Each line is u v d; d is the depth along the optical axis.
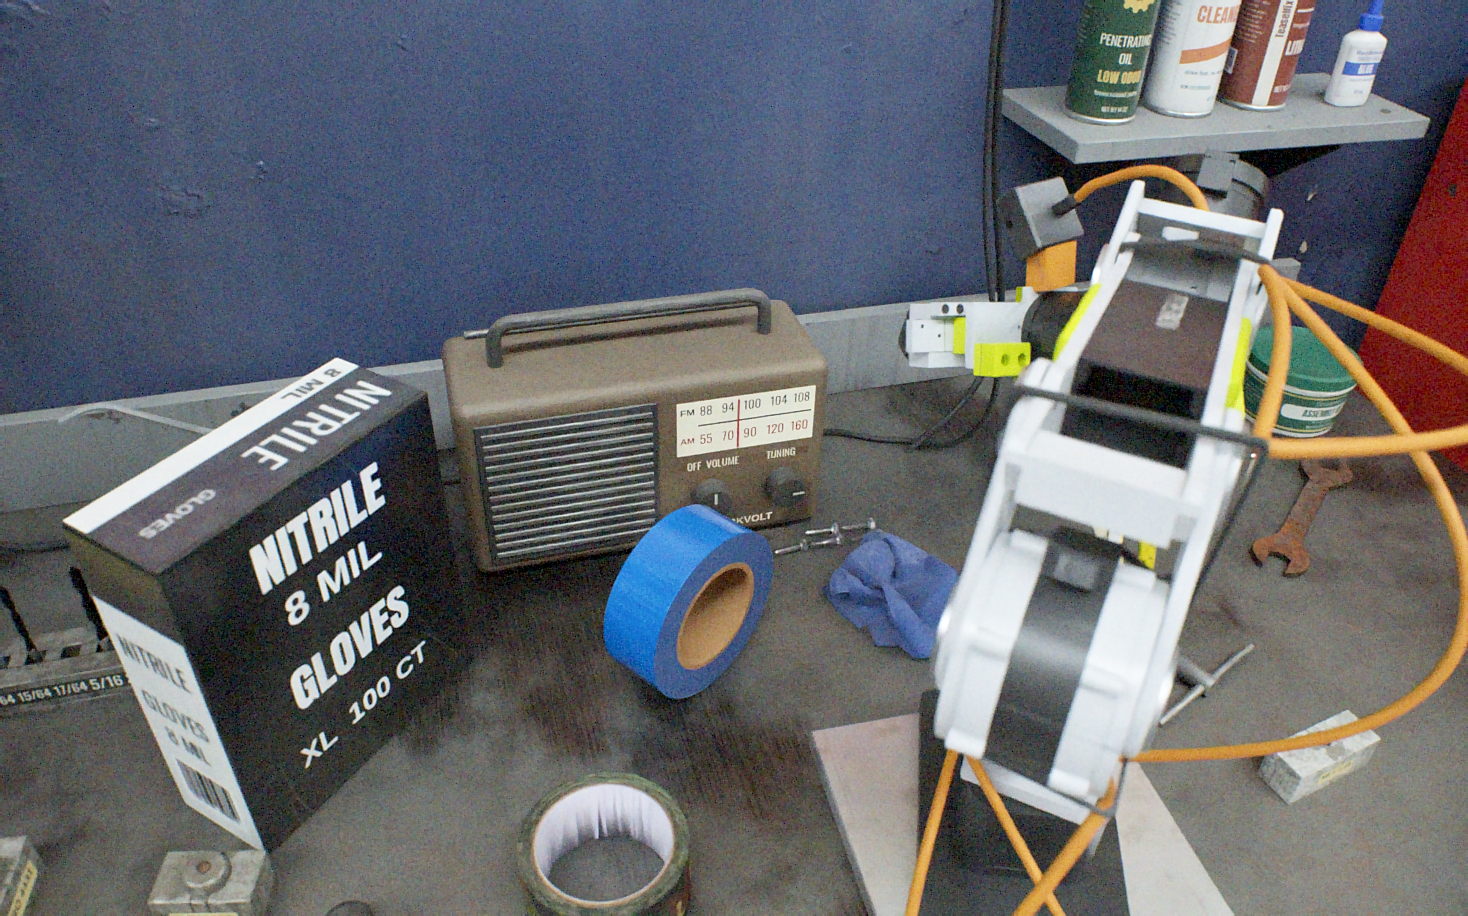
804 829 0.708
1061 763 0.371
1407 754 0.773
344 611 0.669
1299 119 1.003
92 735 0.745
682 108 0.954
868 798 0.711
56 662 0.756
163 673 0.599
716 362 0.855
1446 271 1.212
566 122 0.930
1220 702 0.810
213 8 0.797
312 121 0.865
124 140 0.830
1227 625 0.878
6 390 0.911
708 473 0.889
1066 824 0.617
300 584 0.627
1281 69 0.992
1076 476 0.348
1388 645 0.864
